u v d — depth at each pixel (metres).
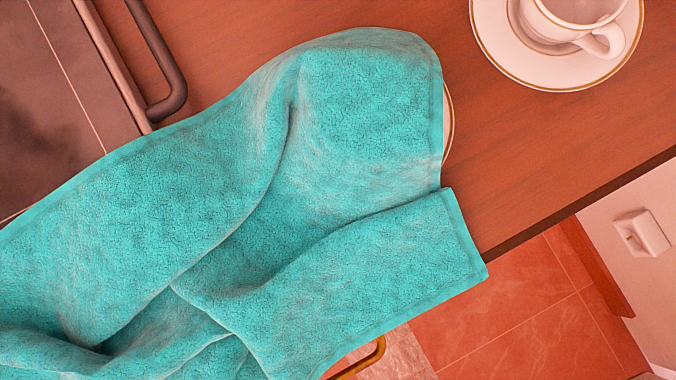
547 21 0.383
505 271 1.189
